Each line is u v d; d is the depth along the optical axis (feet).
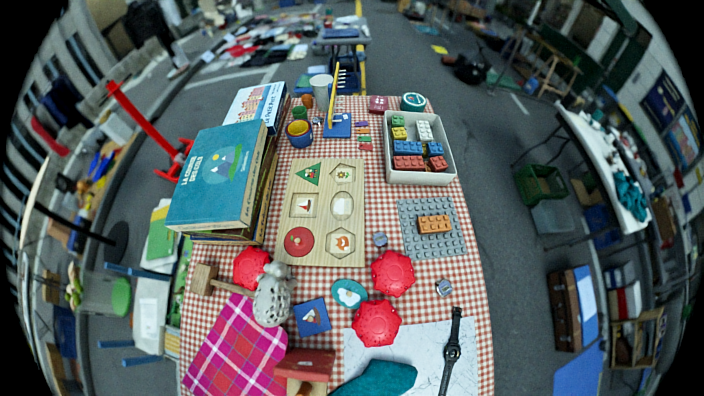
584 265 2.913
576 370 2.213
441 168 1.506
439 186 1.629
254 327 1.125
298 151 1.793
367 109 2.080
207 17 9.370
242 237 1.123
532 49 7.554
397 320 1.085
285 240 1.368
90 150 4.526
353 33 4.116
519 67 8.228
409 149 1.580
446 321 1.153
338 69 1.671
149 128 3.279
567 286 2.769
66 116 2.803
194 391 0.856
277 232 1.436
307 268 1.321
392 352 1.076
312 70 6.781
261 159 1.341
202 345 1.031
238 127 1.305
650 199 1.701
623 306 2.204
